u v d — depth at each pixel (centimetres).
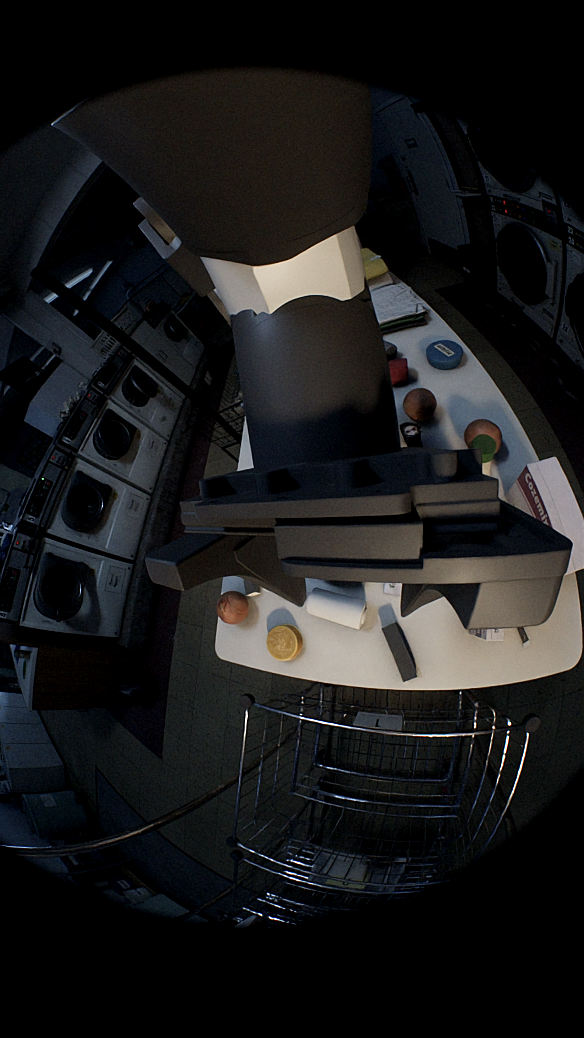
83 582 149.6
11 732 170.3
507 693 51.7
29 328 178.6
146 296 380.1
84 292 454.3
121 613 174.8
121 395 210.7
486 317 118.9
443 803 34.0
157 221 6.4
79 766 156.6
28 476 671.6
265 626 47.2
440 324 51.3
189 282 9.1
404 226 172.7
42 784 123.3
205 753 109.6
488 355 111.4
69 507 154.6
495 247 74.1
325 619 41.3
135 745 137.3
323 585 44.4
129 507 202.9
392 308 59.4
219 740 110.6
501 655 21.9
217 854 59.9
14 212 58.6
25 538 124.1
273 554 12.3
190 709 131.1
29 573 121.8
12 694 268.7
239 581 55.9
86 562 161.1
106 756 145.7
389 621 34.9
